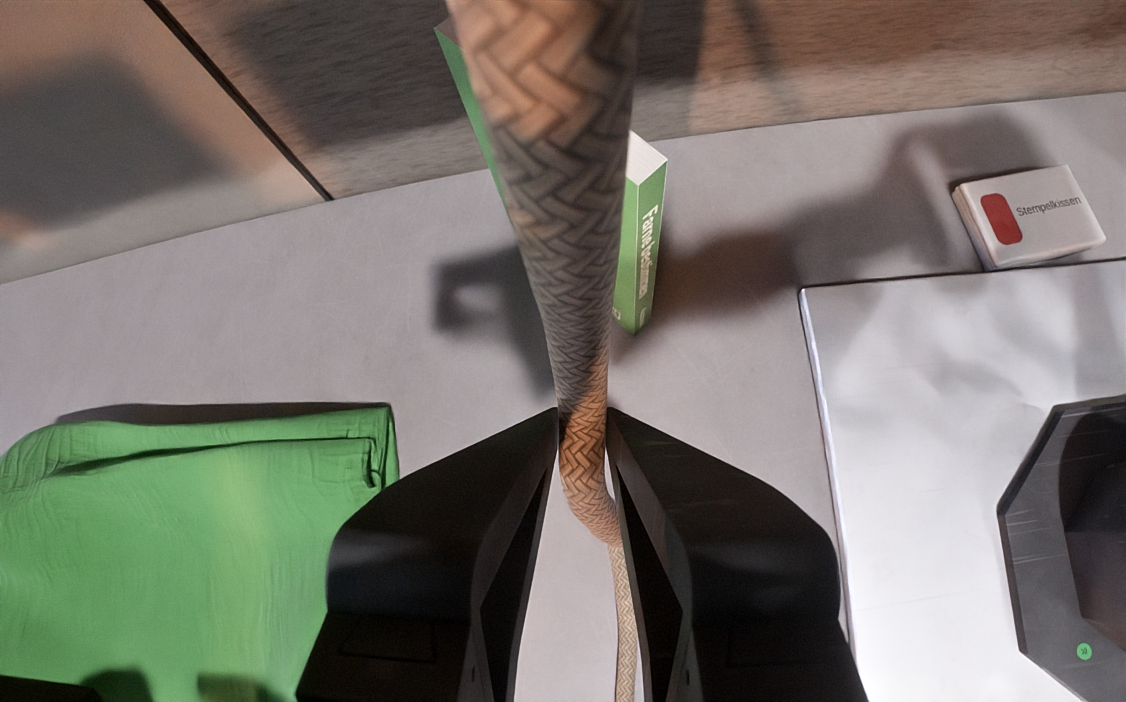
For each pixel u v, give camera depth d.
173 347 0.427
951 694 0.294
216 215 0.442
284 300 0.427
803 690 0.059
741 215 0.407
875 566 0.321
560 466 0.138
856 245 0.391
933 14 0.323
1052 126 0.402
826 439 0.351
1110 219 0.375
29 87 0.280
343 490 0.351
